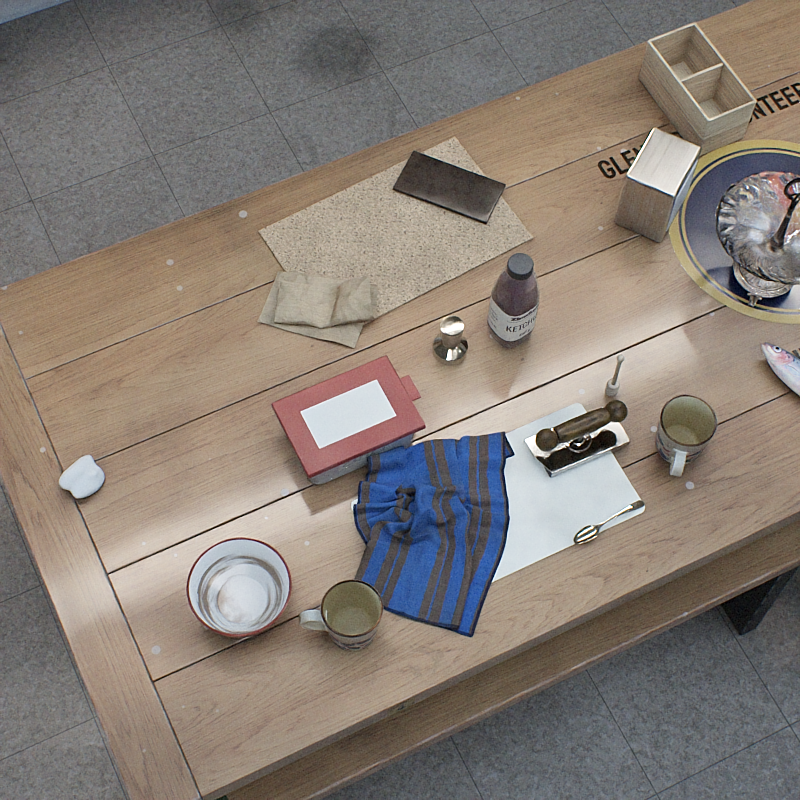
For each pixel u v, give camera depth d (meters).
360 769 2.373
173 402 2.332
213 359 2.371
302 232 2.486
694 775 2.830
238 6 3.731
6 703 2.870
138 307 2.414
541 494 2.267
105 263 2.453
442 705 2.425
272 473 2.277
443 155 2.568
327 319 2.392
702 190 2.548
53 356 2.367
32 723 2.852
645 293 2.446
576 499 2.264
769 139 2.604
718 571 2.547
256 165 3.496
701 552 2.228
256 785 2.357
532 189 2.542
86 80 3.608
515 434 2.315
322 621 2.100
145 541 2.219
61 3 3.724
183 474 2.273
